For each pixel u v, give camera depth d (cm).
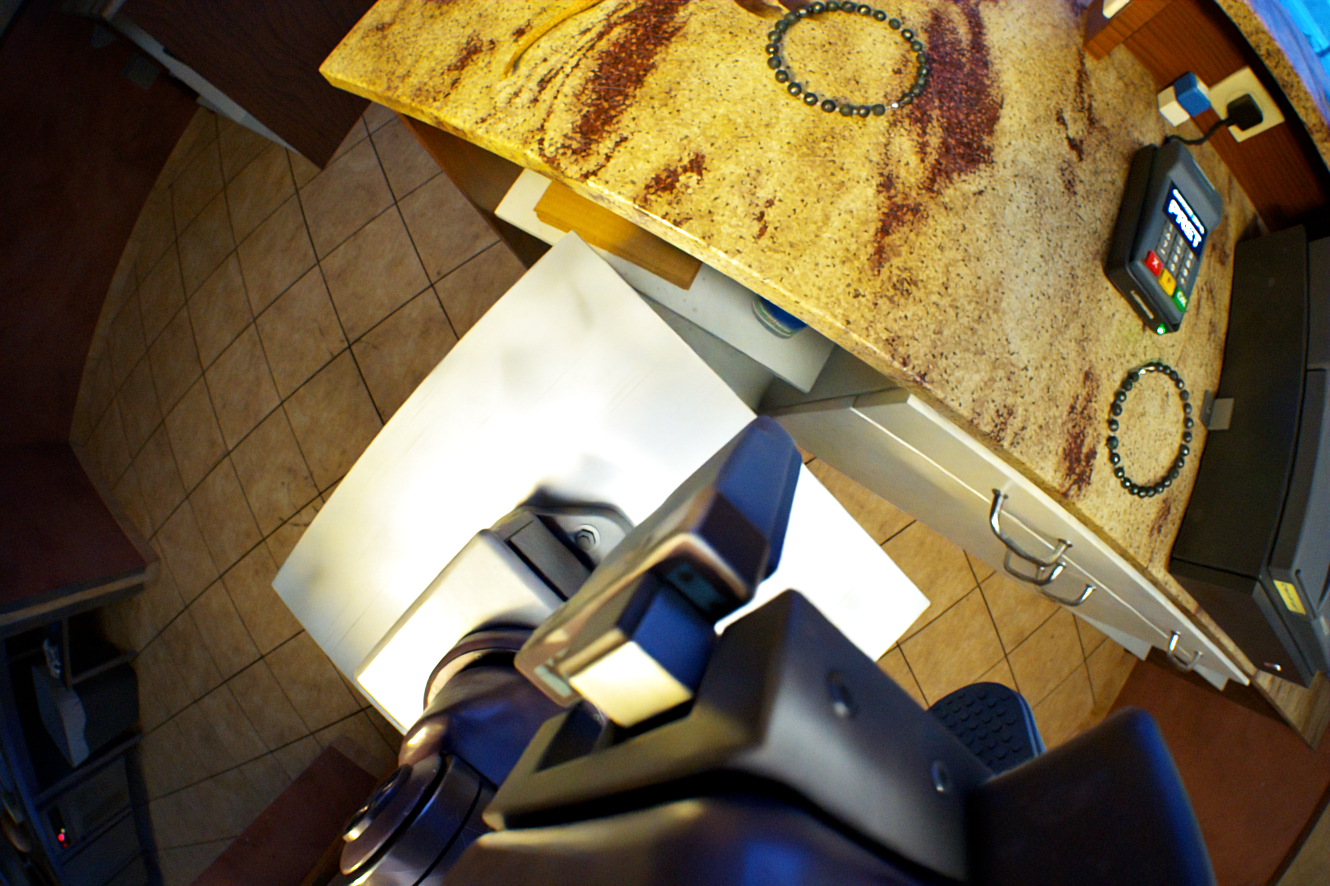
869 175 30.6
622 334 46.4
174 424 110.2
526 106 29.0
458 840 13.0
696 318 71.9
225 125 110.3
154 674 107.3
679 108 29.7
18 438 67.8
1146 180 29.5
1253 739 64.0
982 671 127.9
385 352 116.6
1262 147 27.4
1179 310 28.6
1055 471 31.6
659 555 5.1
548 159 29.2
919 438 46.8
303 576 44.0
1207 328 33.3
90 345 98.3
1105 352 32.0
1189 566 29.7
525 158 29.9
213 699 110.2
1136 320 32.4
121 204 89.3
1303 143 21.5
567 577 33.7
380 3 28.0
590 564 41.7
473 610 28.4
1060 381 31.6
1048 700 130.1
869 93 30.7
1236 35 19.9
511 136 29.0
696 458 46.9
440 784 14.5
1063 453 31.7
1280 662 26.1
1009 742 8.9
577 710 6.4
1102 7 29.3
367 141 115.5
